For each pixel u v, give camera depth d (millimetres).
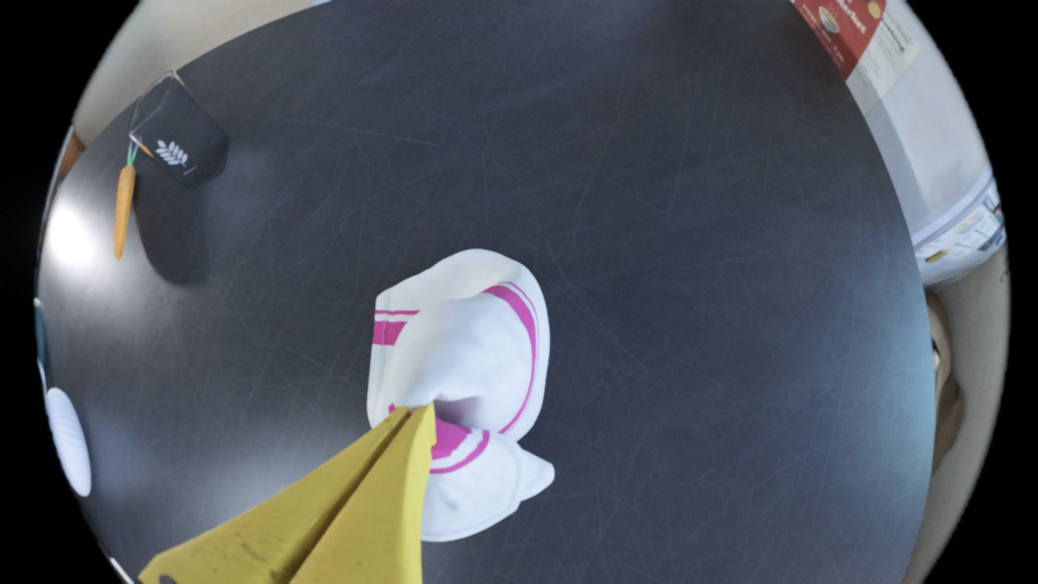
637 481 298
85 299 340
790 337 321
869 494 283
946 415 667
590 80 380
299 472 301
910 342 315
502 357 190
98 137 420
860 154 366
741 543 282
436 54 392
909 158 379
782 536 281
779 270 334
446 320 191
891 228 345
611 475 300
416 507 98
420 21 406
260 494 296
